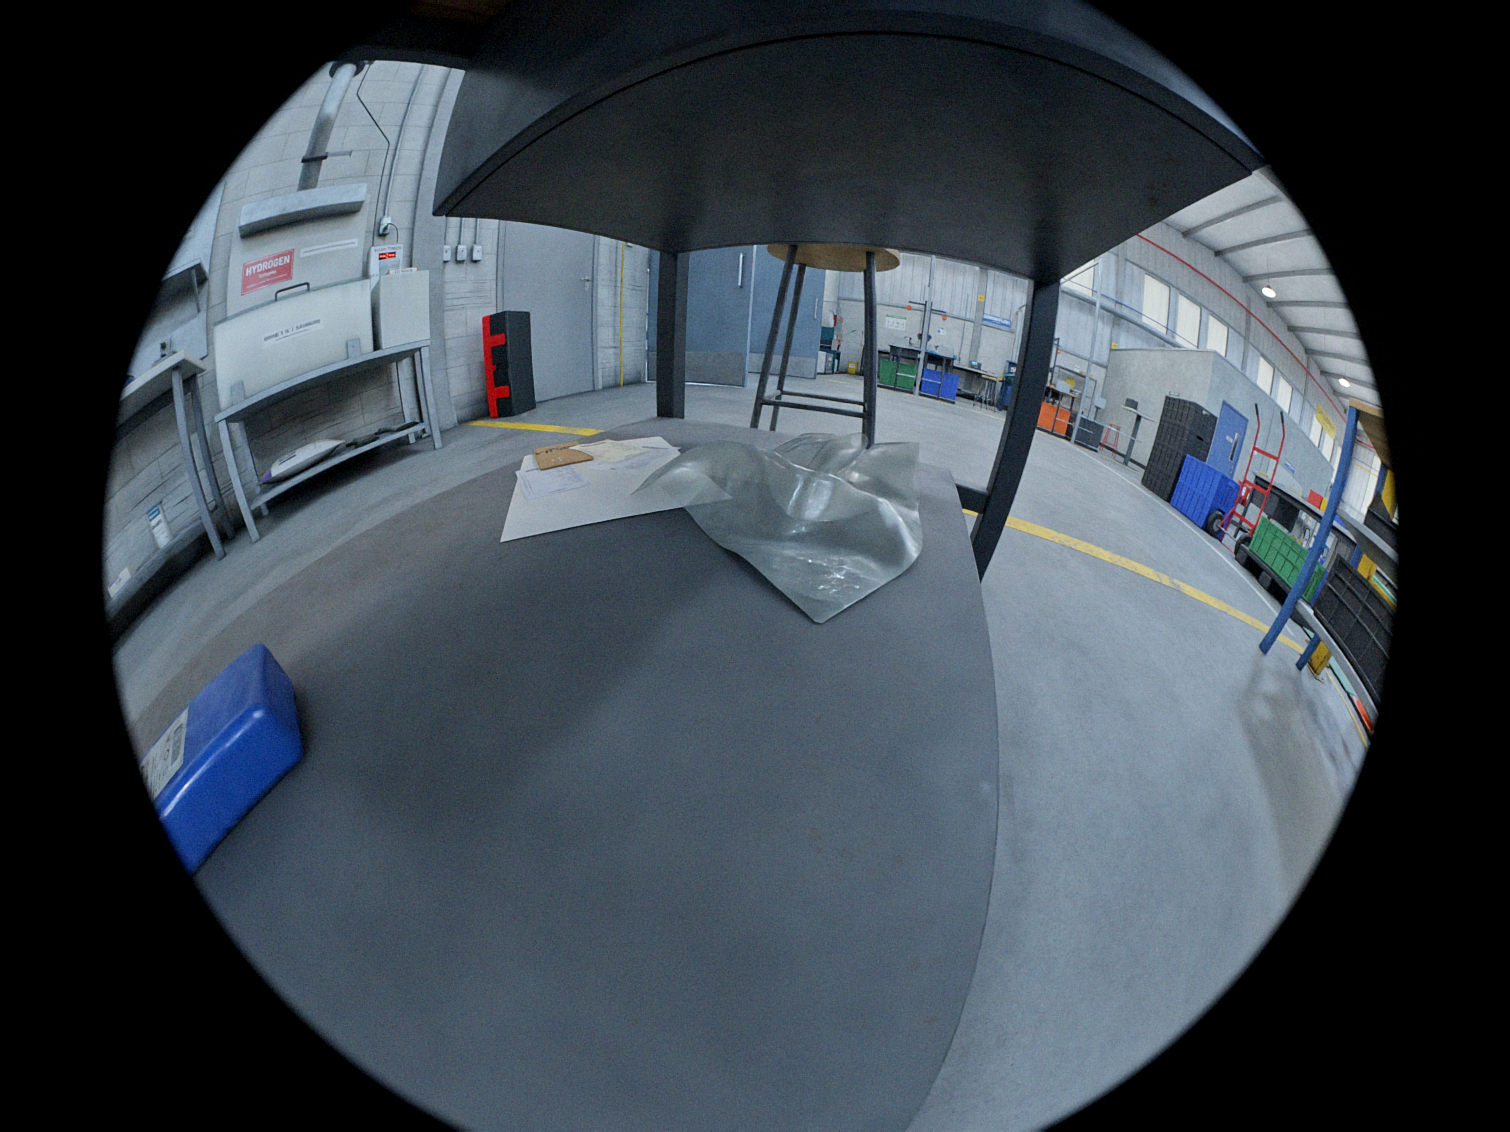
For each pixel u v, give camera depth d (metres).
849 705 0.154
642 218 0.329
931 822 0.103
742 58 0.067
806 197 0.266
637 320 3.020
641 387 3.001
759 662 0.175
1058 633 0.477
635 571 0.234
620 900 0.076
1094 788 0.236
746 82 0.089
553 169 0.167
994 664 0.426
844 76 0.075
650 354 3.305
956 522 0.341
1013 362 7.521
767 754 0.132
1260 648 0.317
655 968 0.057
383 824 0.066
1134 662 0.397
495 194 0.177
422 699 0.123
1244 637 0.380
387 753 0.093
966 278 7.151
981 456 1.623
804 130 0.141
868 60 0.057
